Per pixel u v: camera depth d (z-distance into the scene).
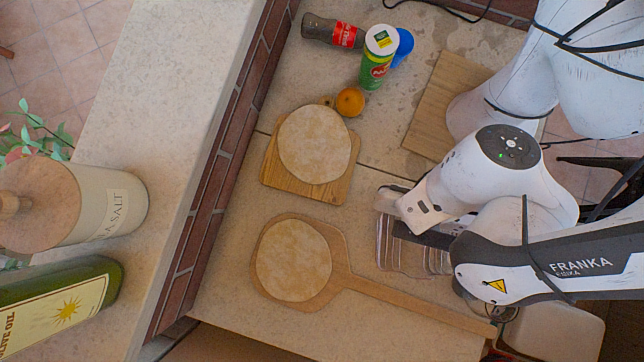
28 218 0.247
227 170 0.620
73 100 1.891
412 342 0.655
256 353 0.813
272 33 0.609
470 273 0.308
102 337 0.342
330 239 0.662
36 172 0.251
